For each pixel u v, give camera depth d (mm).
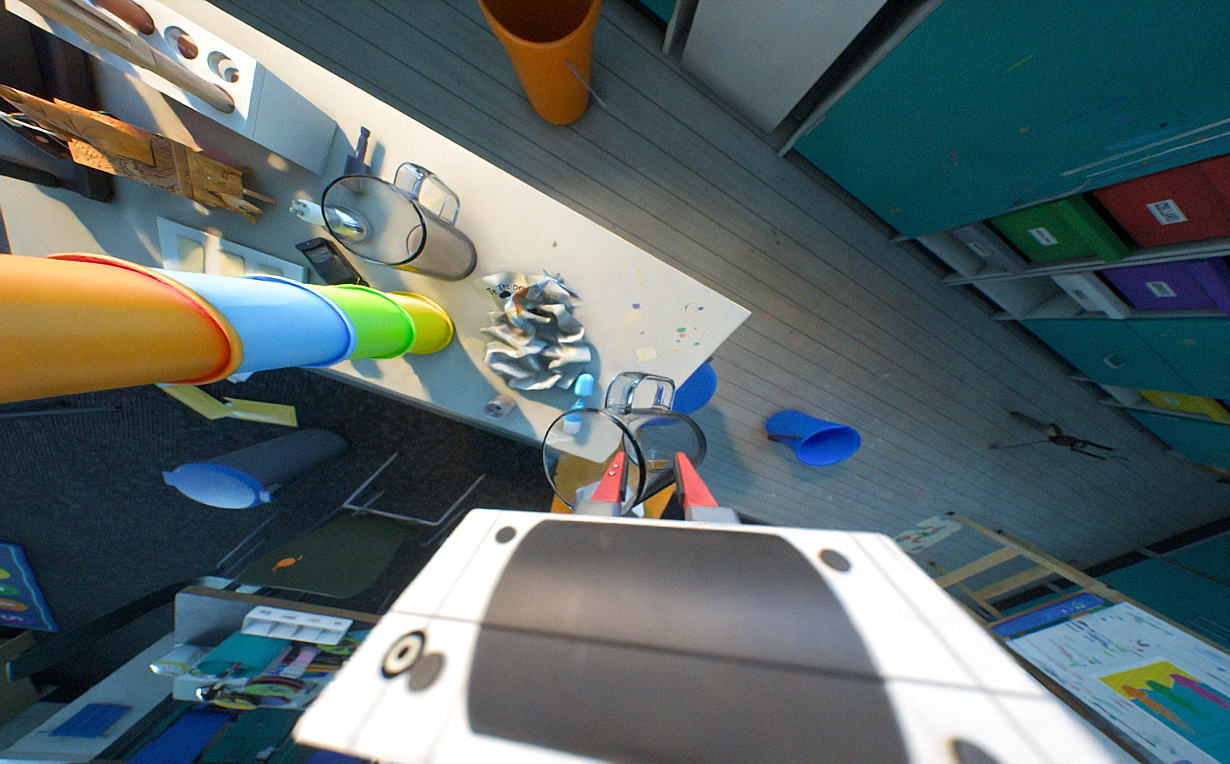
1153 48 372
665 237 908
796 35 555
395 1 652
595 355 350
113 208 263
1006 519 1713
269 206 266
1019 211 666
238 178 241
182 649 927
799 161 821
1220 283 599
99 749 1619
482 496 1480
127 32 149
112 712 1709
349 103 233
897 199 755
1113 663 1121
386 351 253
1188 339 758
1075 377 1192
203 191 226
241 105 192
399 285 303
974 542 1826
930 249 885
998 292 944
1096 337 901
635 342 343
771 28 562
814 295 1013
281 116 208
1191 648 1027
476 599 58
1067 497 1625
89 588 1795
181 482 899
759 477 1469
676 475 121
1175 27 351
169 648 2029
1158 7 344
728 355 1120
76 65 211
